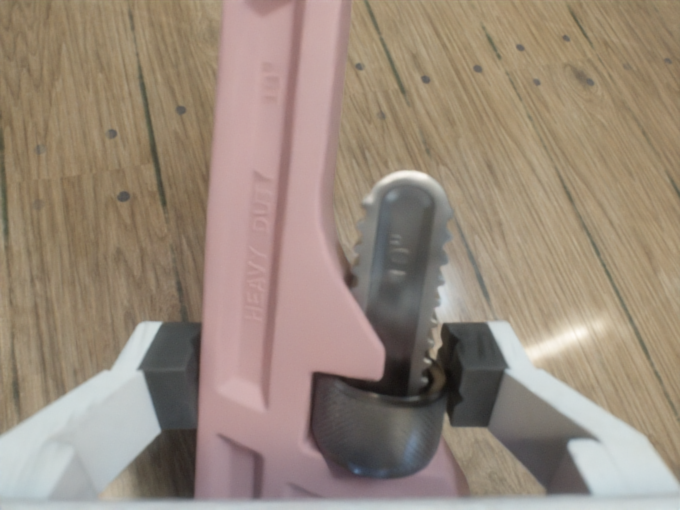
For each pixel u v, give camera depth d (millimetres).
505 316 207
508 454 185
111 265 192
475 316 205
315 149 78
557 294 214
